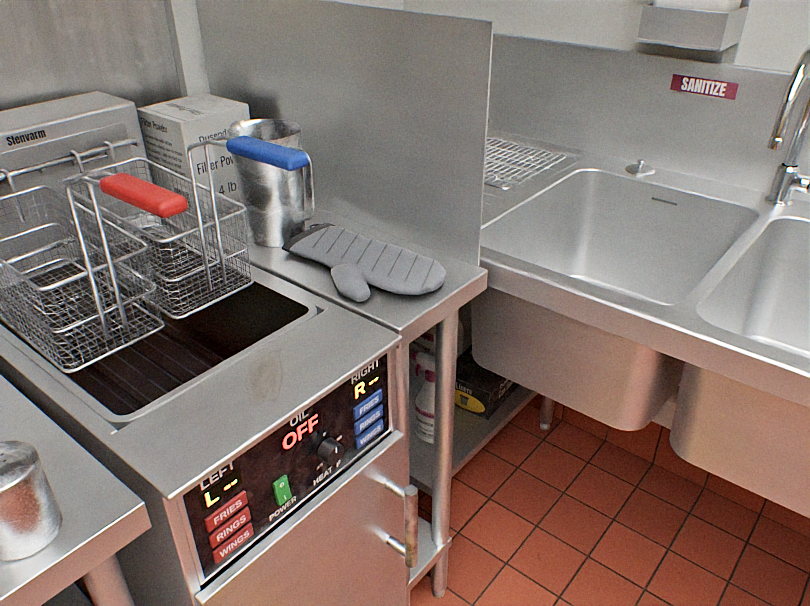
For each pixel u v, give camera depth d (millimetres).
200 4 1350
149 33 1335
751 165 1442
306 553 973
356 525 1061
